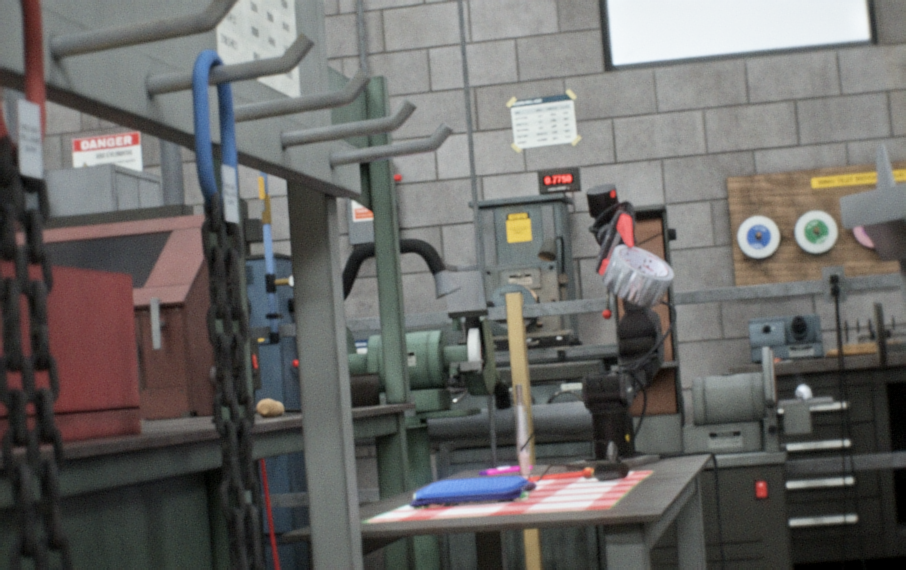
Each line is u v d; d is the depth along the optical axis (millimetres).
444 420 5692
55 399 1034
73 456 1715
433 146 1932
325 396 2027
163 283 5222
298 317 2039
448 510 2331
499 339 6914
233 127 1425
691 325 7450
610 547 2078
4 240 1001
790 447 6610
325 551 2017
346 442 2032
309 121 1976
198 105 1361
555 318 7191
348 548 2011
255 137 1685
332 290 2033
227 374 1355
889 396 7177
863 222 1695
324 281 2034
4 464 987
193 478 2217
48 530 1031
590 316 7543
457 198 7694
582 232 7570
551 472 3038
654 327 3315
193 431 2065
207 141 1361
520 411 2850
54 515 1019
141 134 8022
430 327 7165
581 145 7592
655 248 5222
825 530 6594
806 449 6626
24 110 1019
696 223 7469
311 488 2024
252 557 1396
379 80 3227
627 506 2178
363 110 3203
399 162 7757
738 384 5098
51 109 8125
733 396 5081
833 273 5342
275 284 5700
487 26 7708
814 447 6591
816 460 5367
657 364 3305
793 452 6636
